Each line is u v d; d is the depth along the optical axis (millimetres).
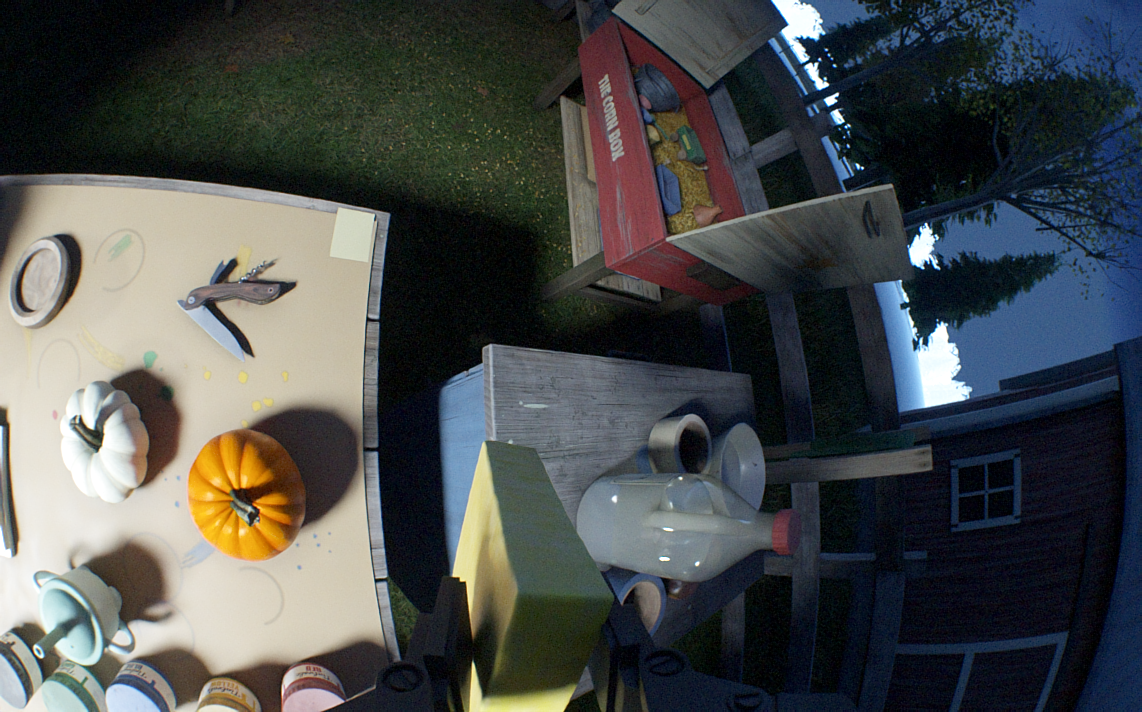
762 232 893
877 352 1401
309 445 355
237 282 317
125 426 193
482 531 131
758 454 713
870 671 1136
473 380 492
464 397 511
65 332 168
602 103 1296
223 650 228
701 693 61
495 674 81
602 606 86
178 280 277
